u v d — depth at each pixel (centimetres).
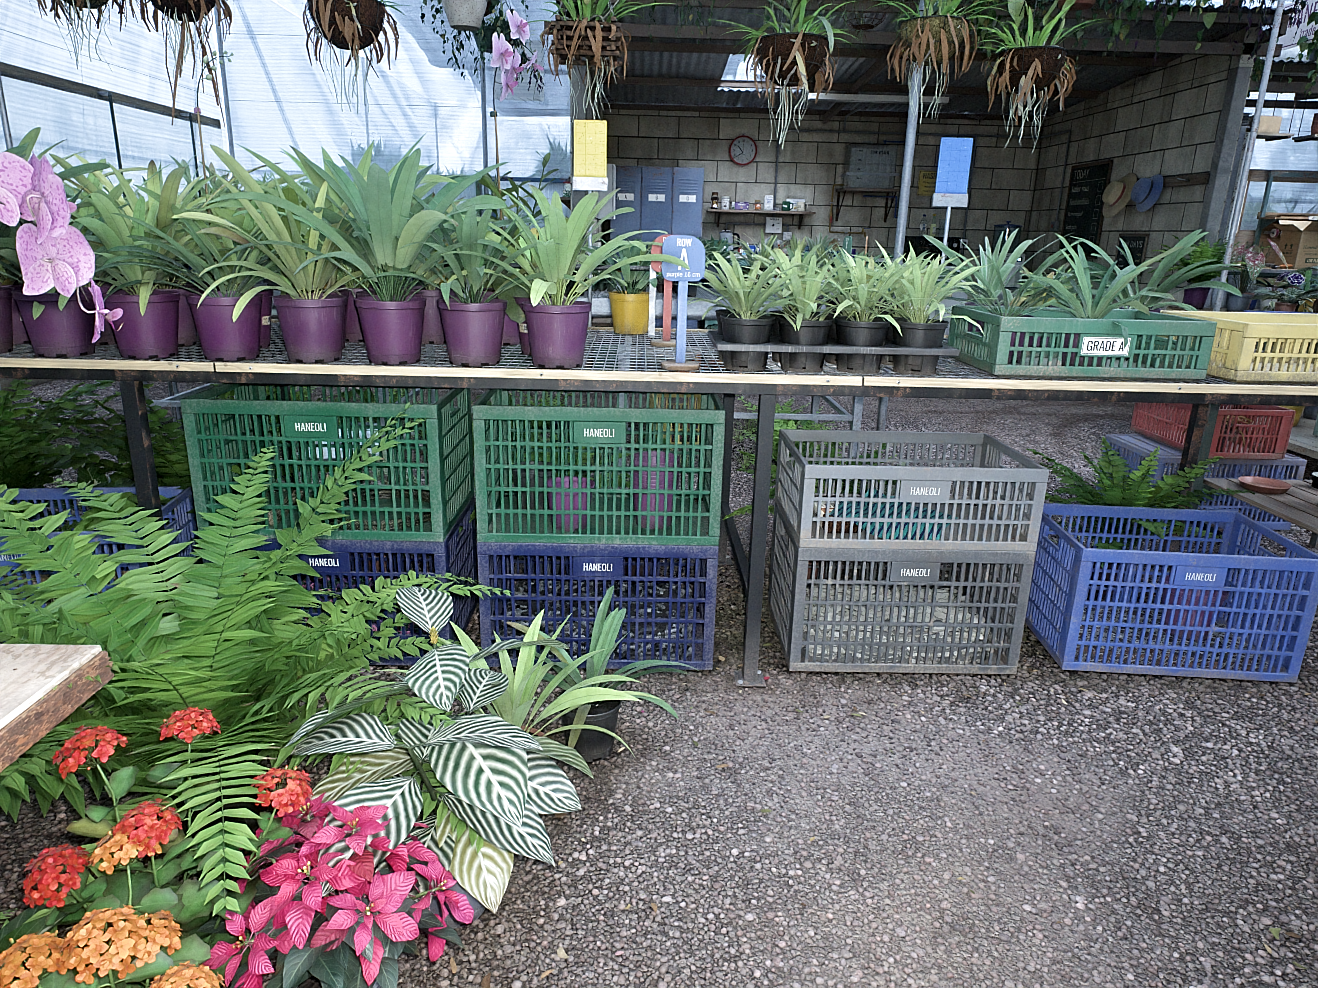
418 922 111.5
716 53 650.8
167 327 195.8
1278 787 182.2
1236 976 134.7
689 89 791.3
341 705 130.2
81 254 85.9
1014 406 593.3
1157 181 655.2
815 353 198.3
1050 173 839.0
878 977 132.9
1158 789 180.3
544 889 148.9
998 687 220.1
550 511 209.6
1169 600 237.6
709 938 139.4
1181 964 136.7
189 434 202.7
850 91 738.7
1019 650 222.6
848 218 877.9
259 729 148.5
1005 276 255.7
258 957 101.6
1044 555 244.3
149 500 201.9
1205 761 190.7
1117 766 188.1
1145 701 215.2
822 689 216.2
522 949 136.3
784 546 234.8
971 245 887.7
